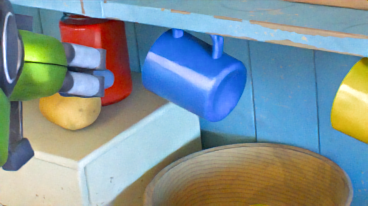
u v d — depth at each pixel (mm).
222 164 1295
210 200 1288
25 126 1263
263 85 1276
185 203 1269
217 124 1352
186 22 975
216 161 1294
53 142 1208
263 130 1303
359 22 883
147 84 1123
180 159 1280
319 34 879
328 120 1229
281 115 1274
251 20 924
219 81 1067
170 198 1251
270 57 1252
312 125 1248
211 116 1086
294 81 1242
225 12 955
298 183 1263
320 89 1220
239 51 1281
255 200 1290
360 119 950
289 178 1272
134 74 1378
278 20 915
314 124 1245
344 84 959
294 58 1229
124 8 1023
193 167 1284
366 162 1215
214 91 1067
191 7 982
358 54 861
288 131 1276
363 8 908
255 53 1266
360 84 952
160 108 1262
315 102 1233
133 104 1283
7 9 667
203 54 1087
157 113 1256
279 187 1279
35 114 1294
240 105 1313
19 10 1533
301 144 1270
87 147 1183
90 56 820
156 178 1243
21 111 794
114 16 1037
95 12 1051
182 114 1310
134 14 1017
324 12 919
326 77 1208
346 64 1183
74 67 876
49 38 785
